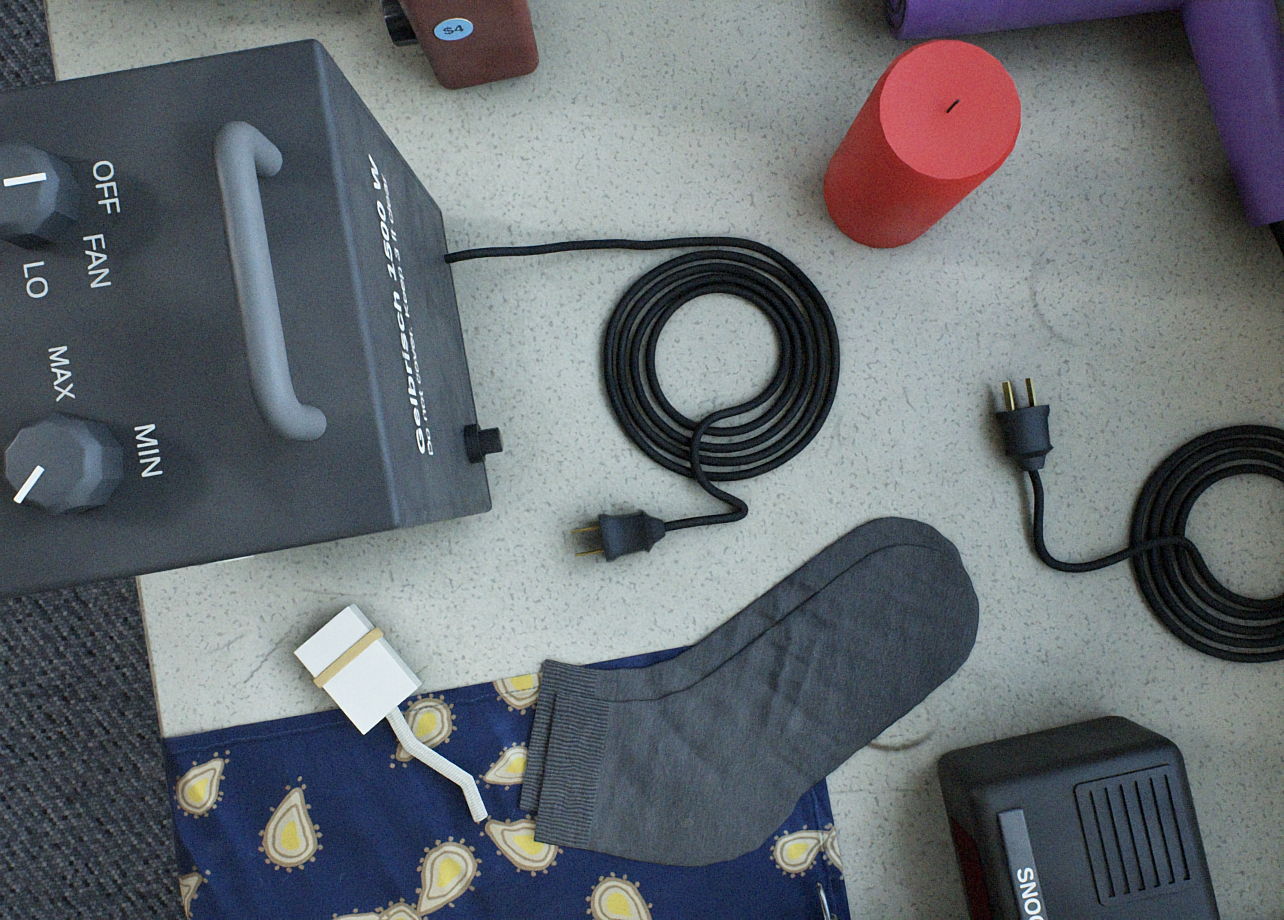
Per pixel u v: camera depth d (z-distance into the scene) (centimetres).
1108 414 51.8
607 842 50.3
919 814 50.9
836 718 50.6
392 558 51.1
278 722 50.6
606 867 50.6
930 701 51.1
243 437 30.8
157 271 30.9
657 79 52.1
